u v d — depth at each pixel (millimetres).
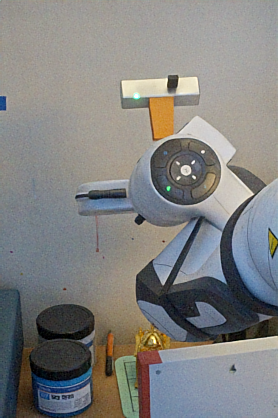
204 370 1207
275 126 1618
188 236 1030
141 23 1539
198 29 1546
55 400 1514
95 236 1686
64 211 1665
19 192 1647
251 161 1642
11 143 1611
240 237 821
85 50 1553
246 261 816
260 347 1215
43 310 1657
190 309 926
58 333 1593
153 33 1546
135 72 1571
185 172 985
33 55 1553
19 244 1687
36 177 1638
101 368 1654
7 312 1594
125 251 1700
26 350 1709
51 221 1672
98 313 1749
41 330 1609
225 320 884
